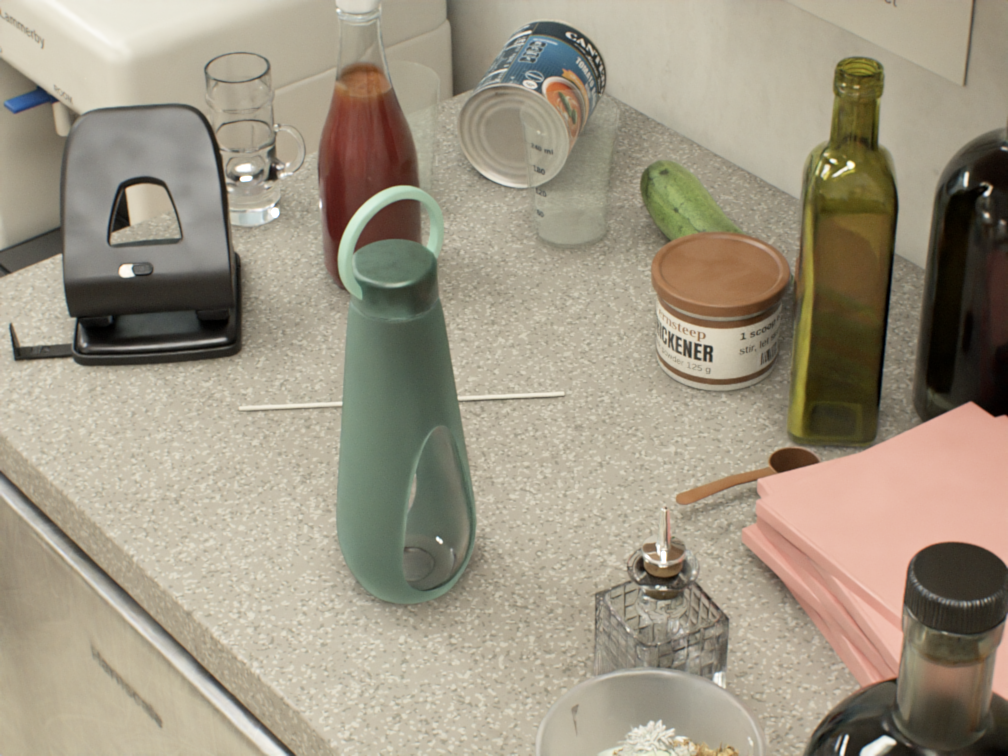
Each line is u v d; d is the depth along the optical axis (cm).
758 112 173.1
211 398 152.1
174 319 157.2
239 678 132.5
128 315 157.7
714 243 153.6
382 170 155.6
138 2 180.5
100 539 142.0
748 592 135.3
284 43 184.3
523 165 172.7
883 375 153.0
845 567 127.2
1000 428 137.4
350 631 133.0
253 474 145.3
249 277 164.1
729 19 171.6
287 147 189.6
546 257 165.6
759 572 136.7
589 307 160.2
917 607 92.7
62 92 184.6
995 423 137.8
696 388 152.2
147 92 177.7
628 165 176.2
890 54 159.3
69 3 180.8
